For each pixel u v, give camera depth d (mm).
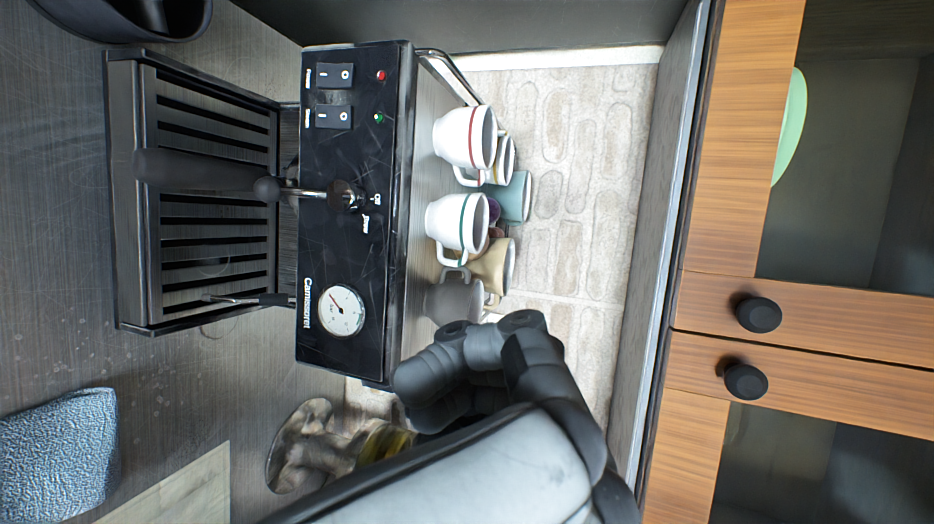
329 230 317
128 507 448
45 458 361
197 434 524
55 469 365
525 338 84
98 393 392
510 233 709
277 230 532
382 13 568
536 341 82
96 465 383
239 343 574
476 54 705
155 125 367
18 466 346
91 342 394
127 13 385
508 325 94
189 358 500
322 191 291
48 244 353
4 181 322
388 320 312
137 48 348
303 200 323
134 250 373
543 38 604
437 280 395
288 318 669
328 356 332
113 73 356
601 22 542
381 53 285
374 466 53
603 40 594
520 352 79
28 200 337
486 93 701
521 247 710
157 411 468
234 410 580
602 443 58
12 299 335
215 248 443
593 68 635
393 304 311
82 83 363
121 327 398
